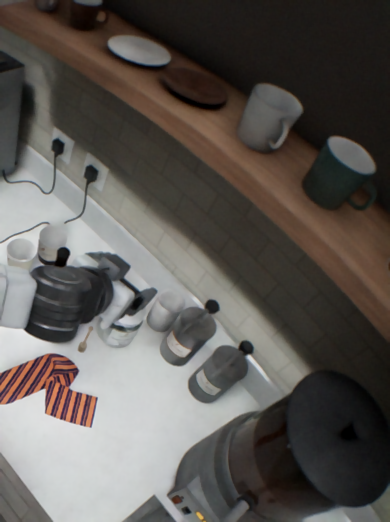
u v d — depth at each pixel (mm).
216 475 805
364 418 610
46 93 1074
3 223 1267
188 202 936
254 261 879
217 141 590
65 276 487
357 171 519
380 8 465
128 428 1054
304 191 562
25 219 1278
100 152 1064
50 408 1052
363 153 502
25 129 1245
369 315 525
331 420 604
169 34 697
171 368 1120
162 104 616
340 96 540
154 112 635
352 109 537
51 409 1051
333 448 588
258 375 1042
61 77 993
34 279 482
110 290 551
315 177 530
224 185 827
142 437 1048
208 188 866
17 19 717
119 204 1130
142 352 1132
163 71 662
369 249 534
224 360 964
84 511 978
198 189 890
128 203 1100
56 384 1065
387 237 549
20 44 1017
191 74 648
